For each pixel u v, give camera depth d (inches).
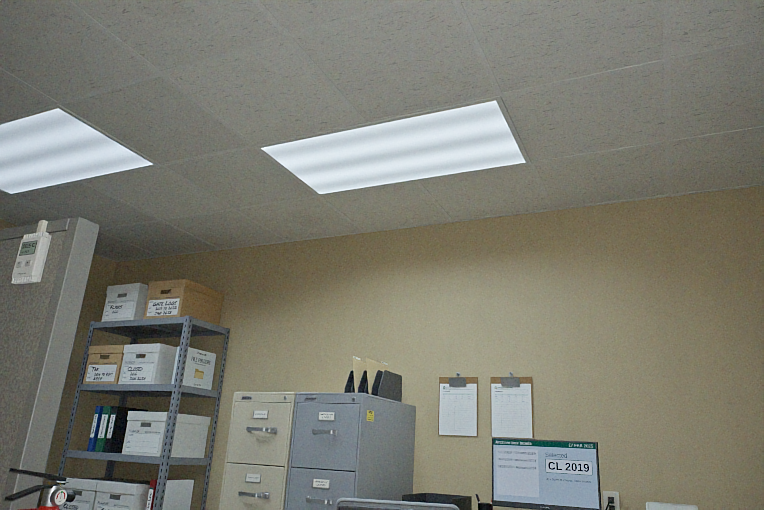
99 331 183.28
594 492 105.27
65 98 100.49
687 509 96.66
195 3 77.17
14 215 155.64
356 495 104.71
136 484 141.95
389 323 142.55
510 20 77.11
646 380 114.98
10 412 51.05
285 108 99.93
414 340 138.38
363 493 107.07
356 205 137.39
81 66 91.57
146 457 140.53
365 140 108.31
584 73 86.73
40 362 51.32
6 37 85.84
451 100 95.03
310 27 80.26
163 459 138.09
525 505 109.02
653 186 120.18
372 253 150.87
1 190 139.45
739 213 117.31
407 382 135.83
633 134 101.94
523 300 130.33
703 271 116.77
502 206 133.56
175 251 177.55
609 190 122.97
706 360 111.72
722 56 81.56
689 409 110.38
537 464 110.40
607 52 82.08
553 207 132.32
